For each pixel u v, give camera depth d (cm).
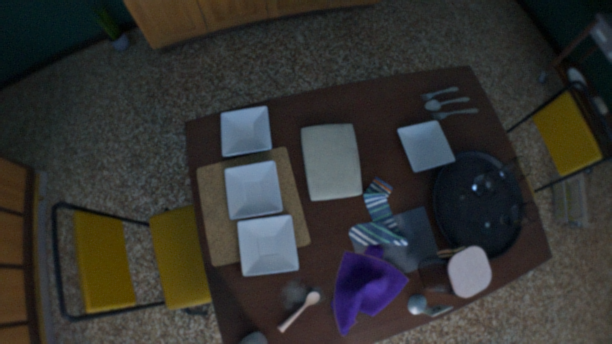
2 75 173.5
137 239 146.6
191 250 101.8
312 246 76.4
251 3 173.9
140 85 182.0
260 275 73.4
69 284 134.2
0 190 112.6
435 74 96.6
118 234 82.2
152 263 142.6
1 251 104.1
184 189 157.5
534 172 165.1
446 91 93.1
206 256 74.6
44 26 158.4
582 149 83.0
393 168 84.2
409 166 84.5
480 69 192.6
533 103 184.7
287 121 88.6
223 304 70.4
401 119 89.8
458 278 54.9
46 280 132.6
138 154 164.2
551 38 205.8
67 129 170.1
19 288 109.2
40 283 126.6
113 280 71.6
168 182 158.6
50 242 142.1
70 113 174.7
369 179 82.9
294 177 82.7
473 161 85.1
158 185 157.8
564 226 152.2
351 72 186.1
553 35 202.7
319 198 79.8
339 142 85.0
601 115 73.5
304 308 69.7
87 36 188.3
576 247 147.0
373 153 85.6
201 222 77.7
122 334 127.3
